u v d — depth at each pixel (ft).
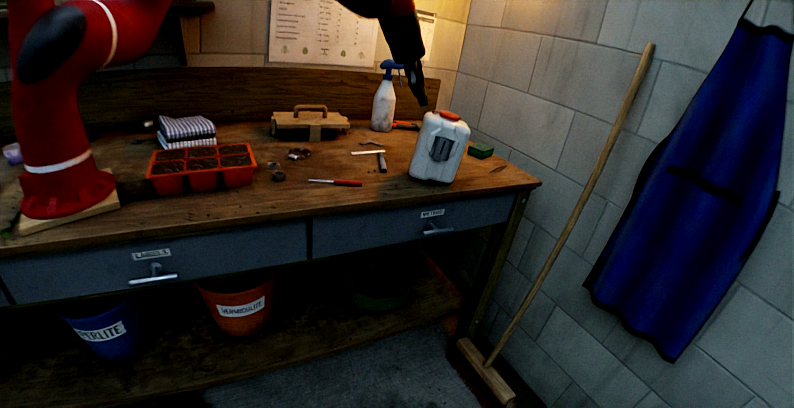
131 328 2.728
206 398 3.363
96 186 1.766
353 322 3.986
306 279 4.511
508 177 3.385
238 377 3.048
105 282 1.749
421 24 4.241
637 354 2.909
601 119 3.073
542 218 3.908
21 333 2.321
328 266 4.840
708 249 2.171
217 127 3.400
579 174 3.392
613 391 3.149
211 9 2.710
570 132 3.420
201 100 3.321
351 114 4.364
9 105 2.167
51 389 2.175
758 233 1.774
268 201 2.204
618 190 3.015
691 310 2.192
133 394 2.491
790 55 1.420
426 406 3.878
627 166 2.901
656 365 2.721
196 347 3.176
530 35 3.658
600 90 3.027
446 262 5.806
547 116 3.655
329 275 4.671
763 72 1.556
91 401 2.262
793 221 1.679
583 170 3.343
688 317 2.208
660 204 2.423
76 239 1.467
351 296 4.236
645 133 2.695
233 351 3.261
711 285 2.039
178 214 1.875
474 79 4.631
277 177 2.461
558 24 3.298
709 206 2.018
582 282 3.483
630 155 2.858
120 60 1.645
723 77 1.837
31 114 1.222
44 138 1.338
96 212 1.674
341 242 2.615
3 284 1.365
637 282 2.747
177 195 2.062
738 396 1.999
